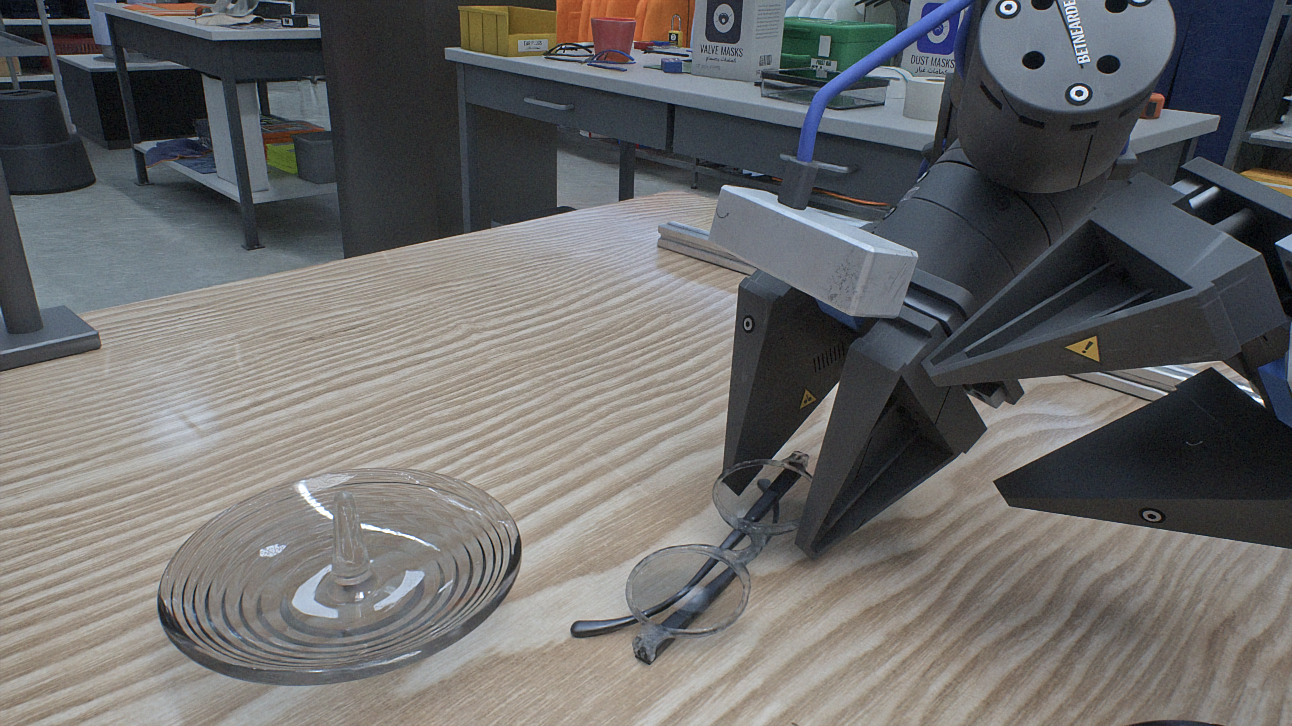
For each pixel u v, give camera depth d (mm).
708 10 1947
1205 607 375
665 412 514
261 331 597
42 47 4422
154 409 495
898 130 1468
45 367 537
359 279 696
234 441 466
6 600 352
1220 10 3046
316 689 315
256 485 430
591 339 606
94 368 538
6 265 533
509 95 2228
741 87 1862
